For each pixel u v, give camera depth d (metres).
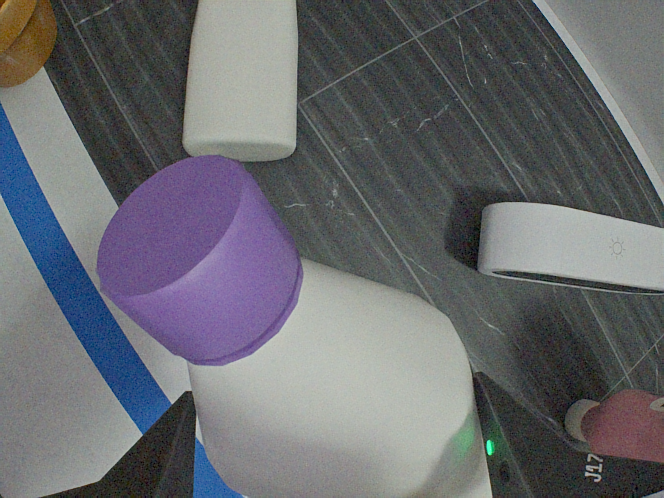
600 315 0.456
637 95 0.450
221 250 0.086
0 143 0.397
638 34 0.401
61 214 0.401
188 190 0.099
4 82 0.376
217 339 0.096
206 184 0.098
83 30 0.414
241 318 0.095
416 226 0.439
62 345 0.391
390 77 0.448
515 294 0.445
